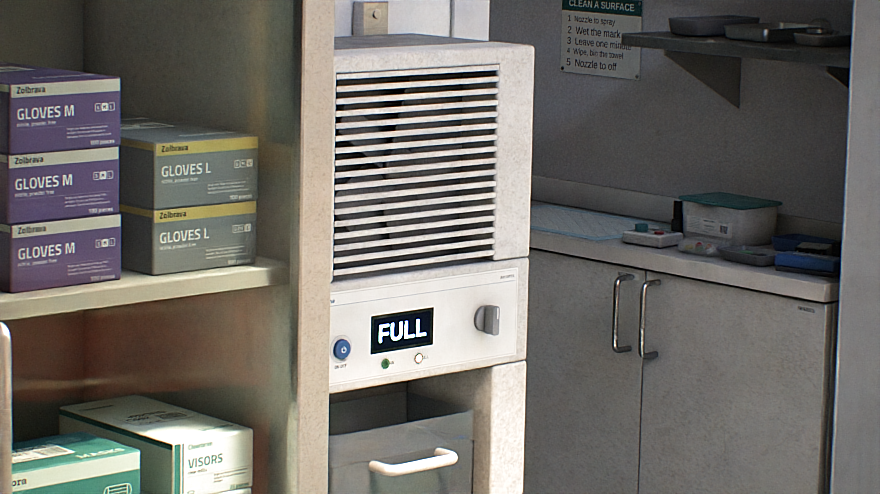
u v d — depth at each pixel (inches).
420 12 118.99
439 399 115.41
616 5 182.43
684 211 172.35
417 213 107.94
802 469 158.53
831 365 157.01
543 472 176.46
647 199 181.24
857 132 152.19
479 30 121.44
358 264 109.13
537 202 189.25
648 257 166.49
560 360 174.13
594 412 172.09
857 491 154.74
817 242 167.85
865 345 153.23
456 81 108.50
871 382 153.14
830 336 156.60
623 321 169.21
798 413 158.36
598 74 184.44
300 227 93.90
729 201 170.30
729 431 162.90
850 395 154.47
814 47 160.88
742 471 162.37
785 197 172.30
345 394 114.36
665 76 179.66
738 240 168.90
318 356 95.29
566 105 187.46
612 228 176.42
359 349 106.63
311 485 95.91
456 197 109.43
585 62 185.34
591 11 184.39
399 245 109.93
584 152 186.49
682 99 178.63
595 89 185.03
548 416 175.56
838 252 164.95
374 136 105.64
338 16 115.50
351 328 106.15
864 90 151.49
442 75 111.09
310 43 92.97
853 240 153.18
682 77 178.44
